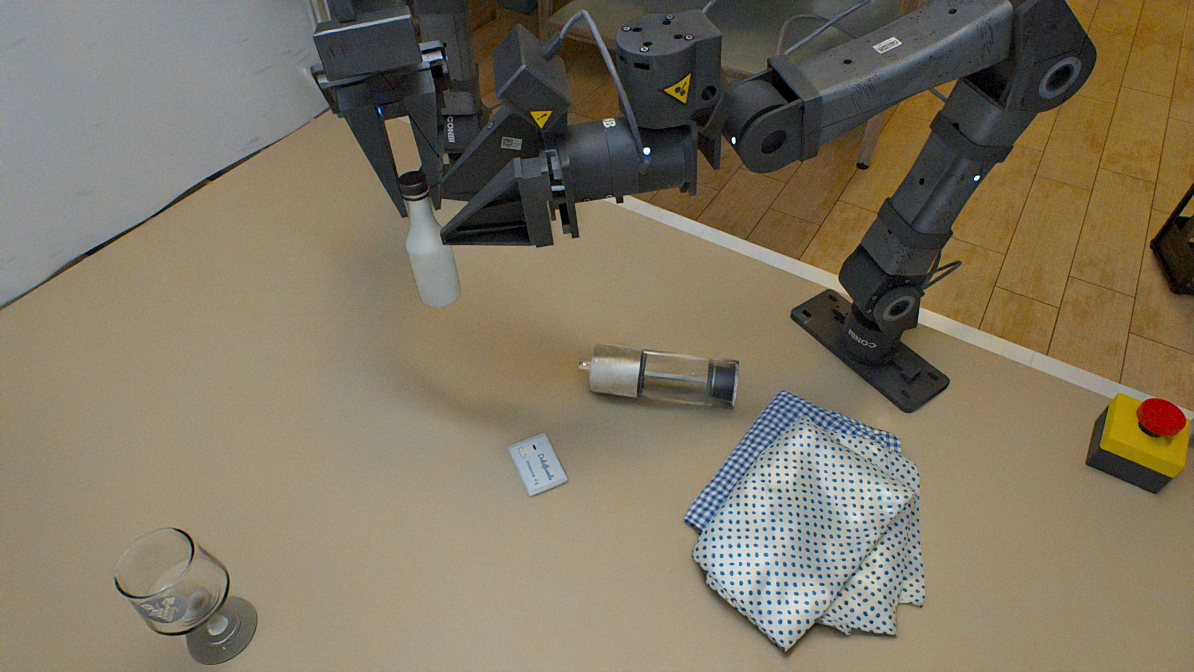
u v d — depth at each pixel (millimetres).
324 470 798
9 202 936
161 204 1107
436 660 663
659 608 693
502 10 3286
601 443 818
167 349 919
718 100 555
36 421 847
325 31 491
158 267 1022
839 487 735
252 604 700
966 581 707
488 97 2786
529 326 939
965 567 716
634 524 751
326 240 1057
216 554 734
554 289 984
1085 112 2670
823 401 853
